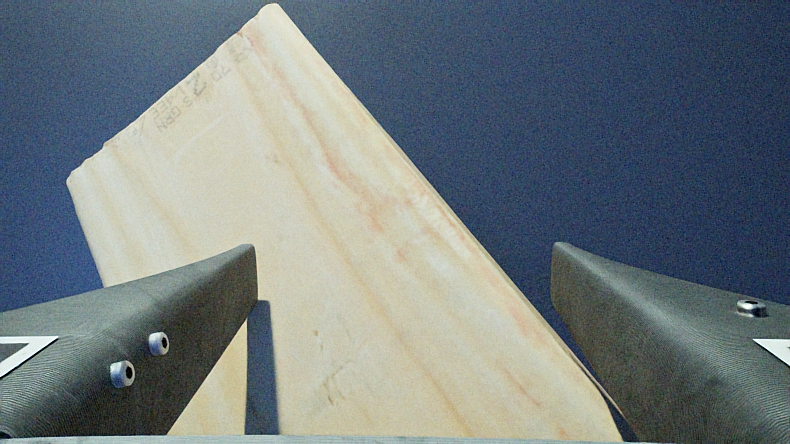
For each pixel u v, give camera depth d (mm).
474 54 342
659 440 86
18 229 315
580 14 348
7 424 64
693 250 333
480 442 51
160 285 110
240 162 174
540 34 345
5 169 318
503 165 334
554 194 333
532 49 344
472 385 125
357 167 156
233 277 132
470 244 138
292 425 138
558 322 324
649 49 347
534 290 325
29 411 67
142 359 89
